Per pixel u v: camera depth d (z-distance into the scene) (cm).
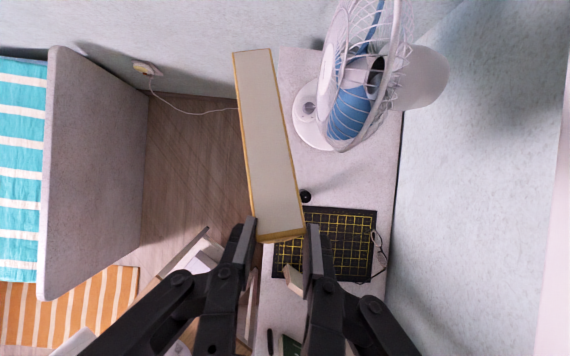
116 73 106.3
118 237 116.3
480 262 39.8
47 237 77.4
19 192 84.3
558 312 14.6
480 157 41.4
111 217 109.6
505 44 38.5
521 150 34.8
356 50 70.2
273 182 13.9
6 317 133.7
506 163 36.8
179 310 9.3
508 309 34.8
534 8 34.6
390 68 24.7
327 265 11.2
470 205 42.6
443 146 50.3
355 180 64.9
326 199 64.6
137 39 74.3
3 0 60.2
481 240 39.9
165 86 119.1
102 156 100.3
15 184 84.2
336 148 40.4
